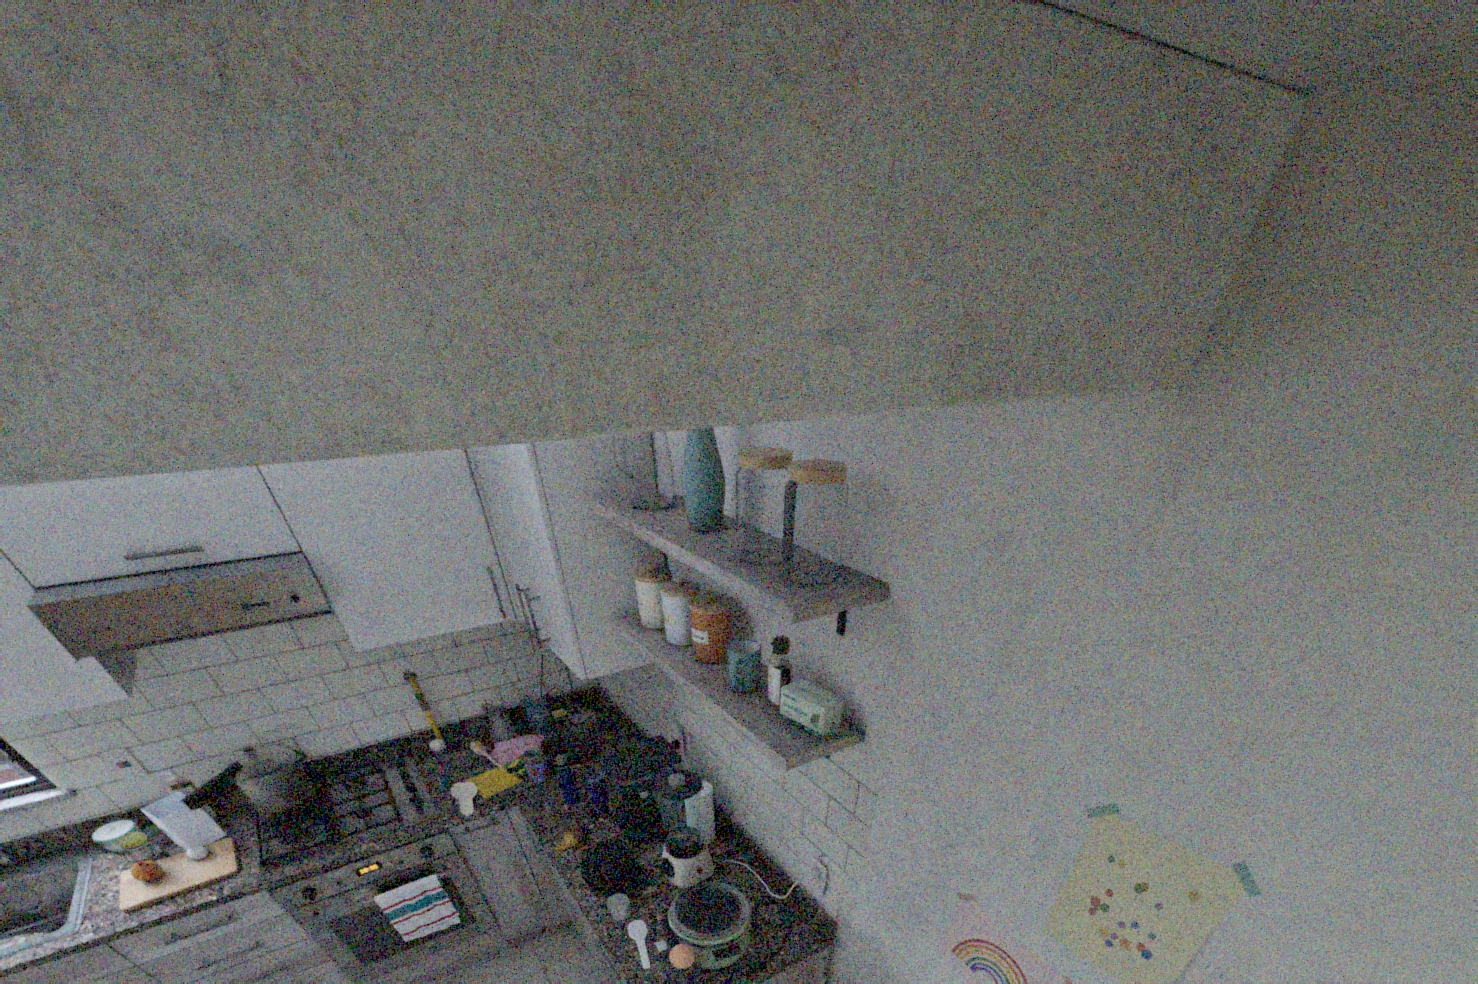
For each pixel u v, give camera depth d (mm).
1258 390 549
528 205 265
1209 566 635
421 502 1729
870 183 333
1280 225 498
